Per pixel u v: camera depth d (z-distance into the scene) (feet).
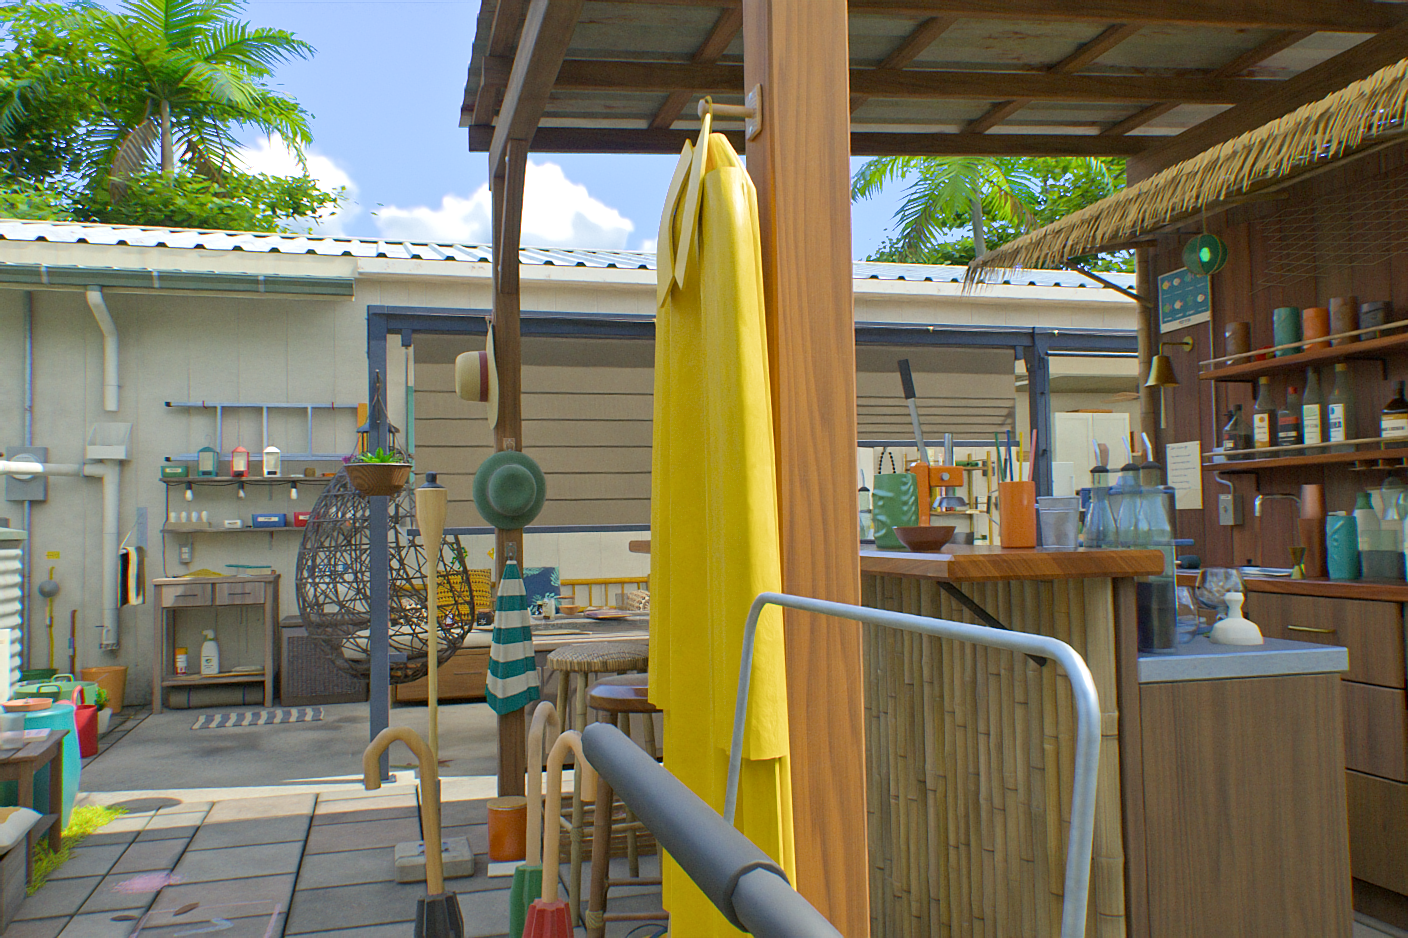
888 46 12.713
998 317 30.494
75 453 24.397
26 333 24.083
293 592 25.425
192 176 118.057
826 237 3.951
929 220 91.081
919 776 7.778
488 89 12.783
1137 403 41.743
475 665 23.572
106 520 24.137
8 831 10.686
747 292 3.532
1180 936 5.876
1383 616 9.959
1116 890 5.798
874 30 12.245
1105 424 40.119
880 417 18.935
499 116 12.723
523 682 13.164
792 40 3.950
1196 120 16.341
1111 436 40.161
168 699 24.461
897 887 8.139
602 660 10.628
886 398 18.969
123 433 24.625
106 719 21.179
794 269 3.913
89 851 13.273
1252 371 13.303
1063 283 31.494
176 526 24.385
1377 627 10.019
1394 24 12.380
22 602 24.006
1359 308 12.595
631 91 12.373
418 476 16.896
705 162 3.723
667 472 4.236
